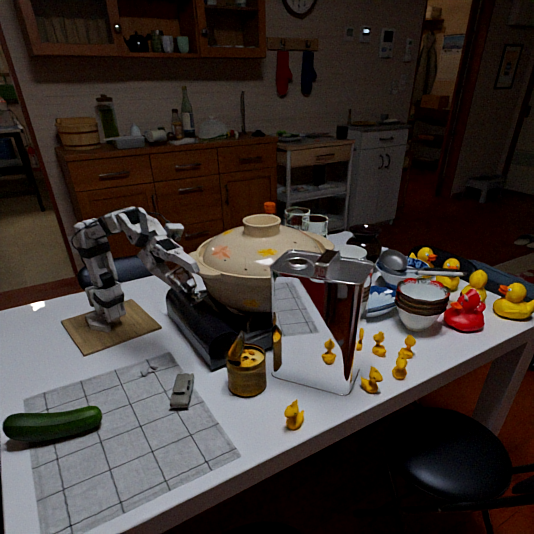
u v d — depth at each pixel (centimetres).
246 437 68.3
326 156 294.4
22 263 308.4
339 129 295.9
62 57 223.2
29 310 105.4
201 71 263.2
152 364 85.4
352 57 314.8
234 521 130.0
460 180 455.5
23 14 187.2
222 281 81.2
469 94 404.0
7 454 65.5
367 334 95.0
